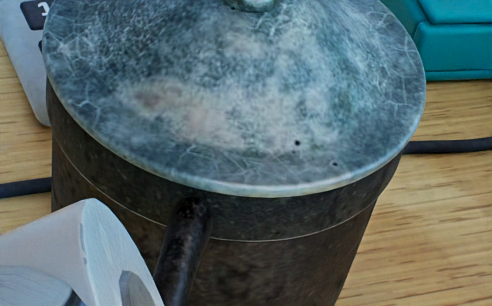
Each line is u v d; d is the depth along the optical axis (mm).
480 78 364
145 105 204
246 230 205
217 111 203
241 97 204
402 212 318
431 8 343
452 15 343
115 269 68
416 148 334
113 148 199
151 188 201
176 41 208
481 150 341
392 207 318
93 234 66
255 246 211
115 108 204
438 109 354
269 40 208
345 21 228
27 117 320
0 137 312
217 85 205
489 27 350
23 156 309
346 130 209
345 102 212
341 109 211
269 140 203
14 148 310
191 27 209
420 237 312
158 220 206
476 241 314
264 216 203
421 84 225
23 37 327
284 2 215
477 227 318
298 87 208
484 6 348
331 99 211
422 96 222
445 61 354
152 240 213
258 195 197
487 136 348
